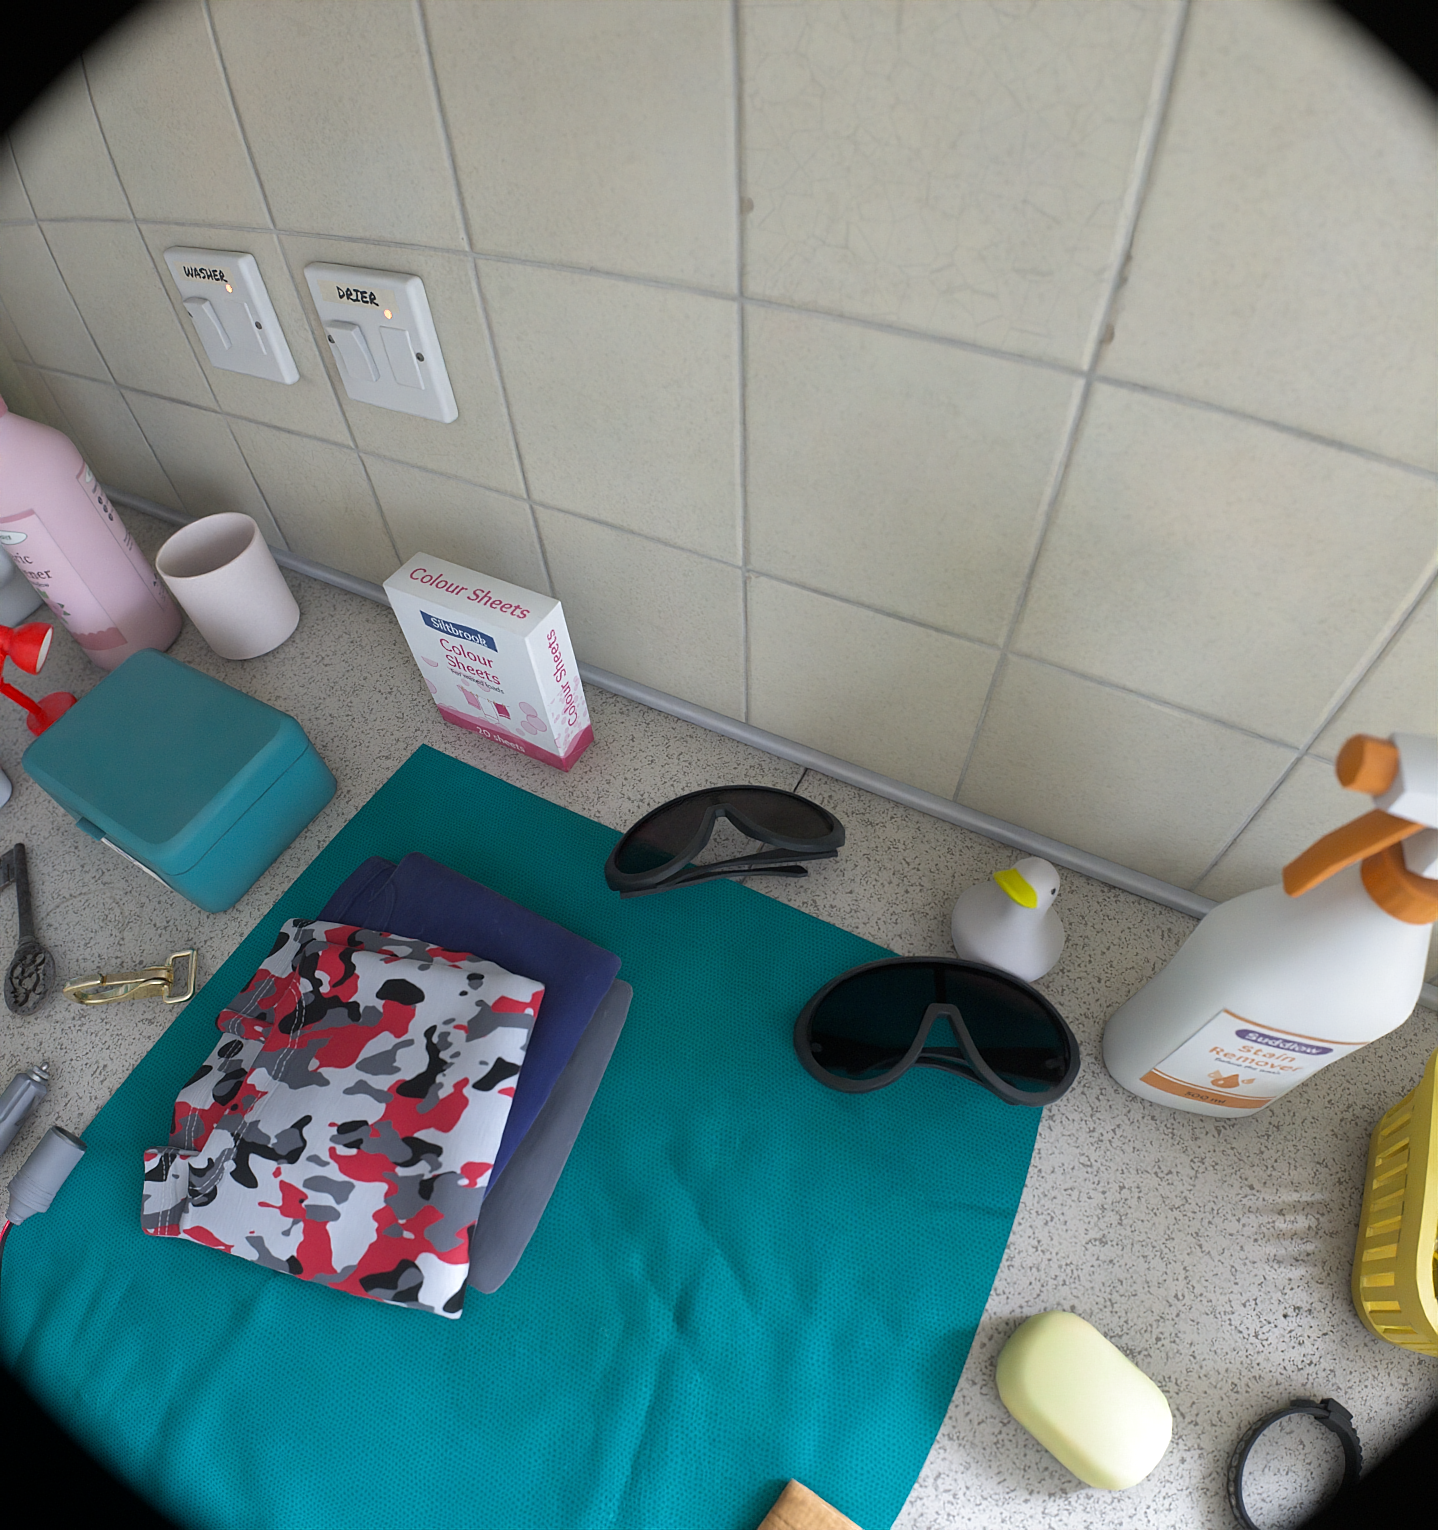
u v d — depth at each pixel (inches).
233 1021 17.38
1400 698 13.16
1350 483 11.22
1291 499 11.83
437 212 15.09
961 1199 15.68
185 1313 14.30
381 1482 12.70
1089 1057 17.36
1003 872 16.27
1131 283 10.81
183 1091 16.23
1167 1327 14.08
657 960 18.93
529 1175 15.41
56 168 18.63
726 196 12.52
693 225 13.13
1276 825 16.50
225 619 23.83
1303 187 8.95
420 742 23.13
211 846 18.54
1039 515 14.14
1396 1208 13.44
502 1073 15.53
